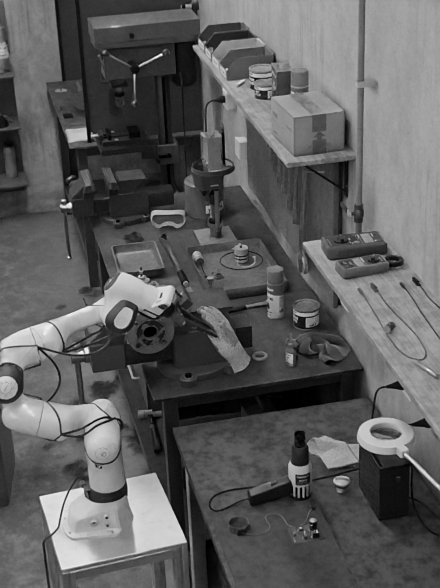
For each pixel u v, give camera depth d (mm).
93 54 6331
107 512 3819
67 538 3832
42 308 6705
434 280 3594
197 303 4314
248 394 4357
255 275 5045
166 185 5653
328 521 3741
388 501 3701
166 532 3840
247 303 4834
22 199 7828
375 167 3971
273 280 4634
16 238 7543
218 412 5336
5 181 7577
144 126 6565
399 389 3791
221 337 3857
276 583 3494
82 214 5532
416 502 3808
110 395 5879
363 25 3765
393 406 4130
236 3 5533
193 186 5523
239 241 5257
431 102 3427
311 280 4932
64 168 7688
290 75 4495
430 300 3579
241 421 4250
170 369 4350
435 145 3442
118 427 3730
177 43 5905
